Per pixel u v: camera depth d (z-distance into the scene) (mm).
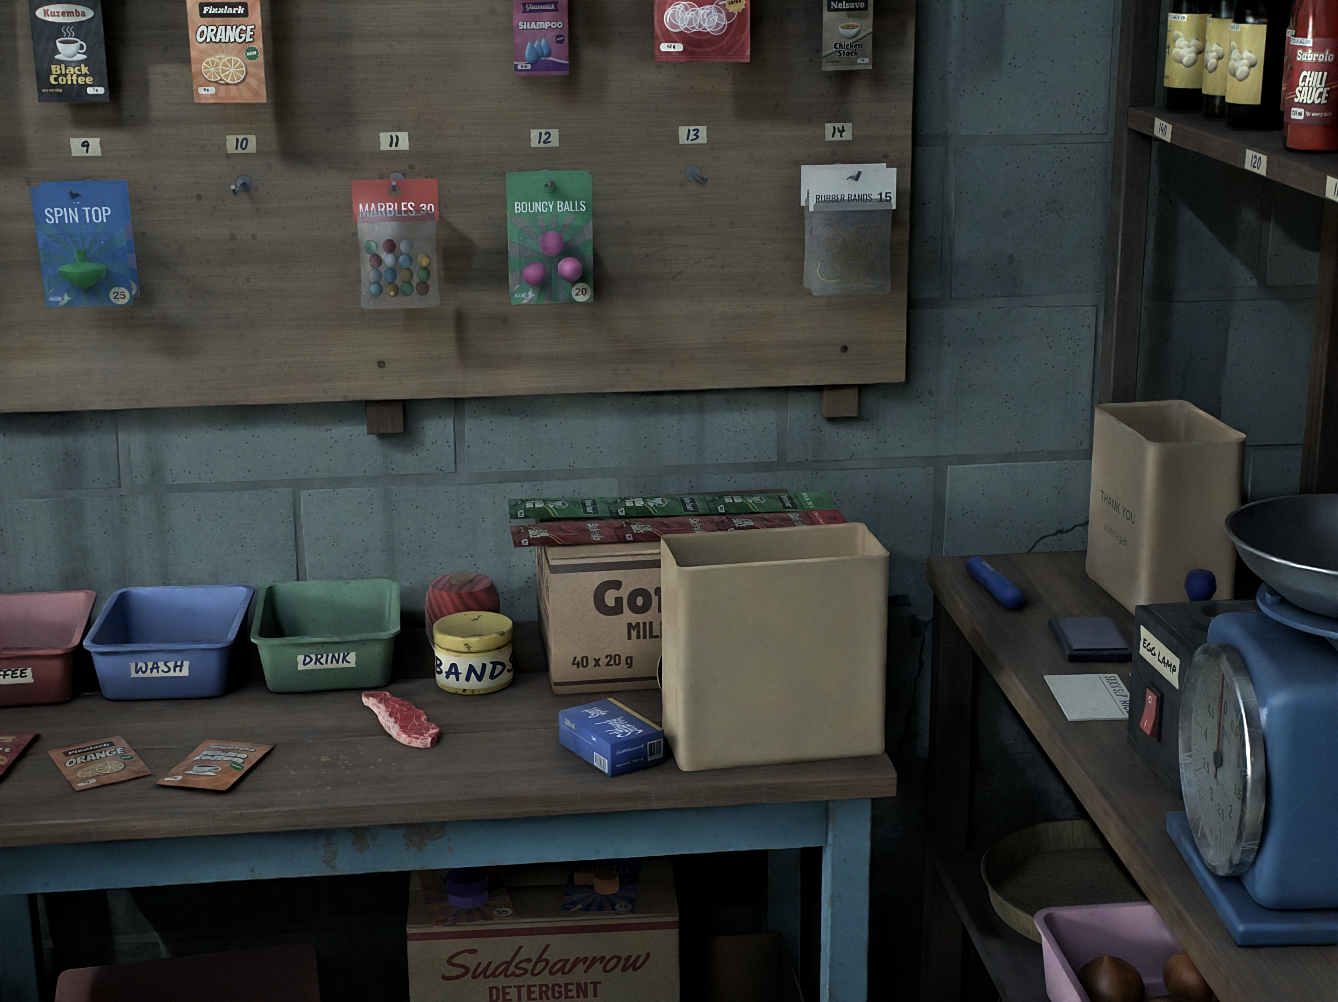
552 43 2055
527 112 2112
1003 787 2443
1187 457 2048
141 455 2206
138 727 2005
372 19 2067
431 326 2167
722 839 1920
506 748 1949
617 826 1903
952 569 2255
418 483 2252
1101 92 2207
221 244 2117
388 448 2235
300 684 2077
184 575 2251
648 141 2135
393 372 2177
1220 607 1736
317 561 2263
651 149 2138
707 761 1895
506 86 2102
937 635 2300
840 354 2227
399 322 2162
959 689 2309
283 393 2170
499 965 2102
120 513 2223
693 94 2126
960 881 2295
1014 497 2334
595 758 1900
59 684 2049
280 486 2236
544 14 2046
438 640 2072
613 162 2137
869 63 2105
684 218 2163
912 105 2155
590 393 2243
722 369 2217
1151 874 1578
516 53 2054
